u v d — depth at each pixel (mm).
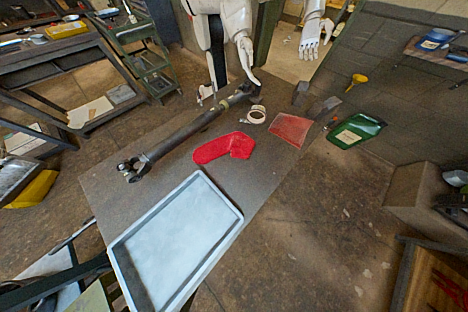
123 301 862
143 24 1142
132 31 1062
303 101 577
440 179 1032
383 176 1286
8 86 984
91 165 1362
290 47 2693
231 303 855
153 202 401
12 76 969
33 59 944
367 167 1335
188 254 334
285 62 2392
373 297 865
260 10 1325
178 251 337
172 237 353
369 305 847
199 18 642
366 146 1422
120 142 1508
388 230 1056
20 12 3060
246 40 361
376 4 813
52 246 1014
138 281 305
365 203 1161
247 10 363
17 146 1211
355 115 1196
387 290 882
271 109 605
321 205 1154
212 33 714
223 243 316
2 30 2937
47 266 643
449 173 984
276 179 436
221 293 878
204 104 624
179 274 315
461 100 822
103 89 2013
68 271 575
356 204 1157
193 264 324
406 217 1037
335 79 1222
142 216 347
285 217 1108
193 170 453
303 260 963
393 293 874
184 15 2101
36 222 1098
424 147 1091
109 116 1543
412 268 859
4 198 972
